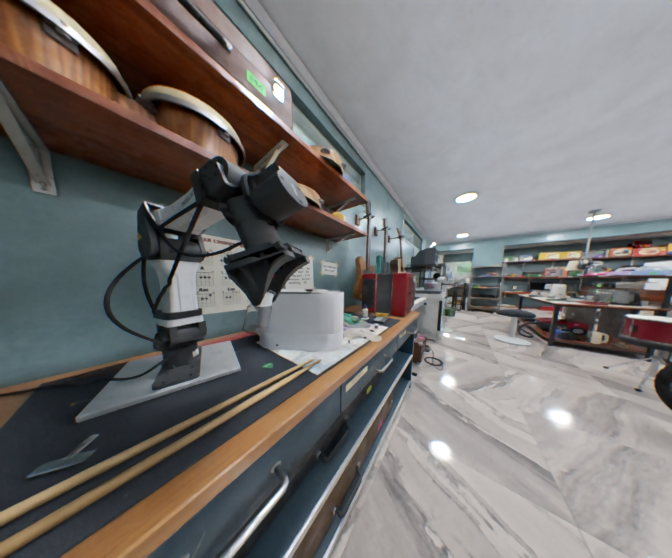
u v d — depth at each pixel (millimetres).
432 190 1925
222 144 423
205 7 347
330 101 968
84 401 289
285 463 264
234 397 287
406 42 728
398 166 1521
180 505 159
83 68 273
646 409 1006
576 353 1779
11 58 207
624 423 906
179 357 367
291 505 380
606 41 722
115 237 427
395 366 995
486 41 723
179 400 293
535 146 1288
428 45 737
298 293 528
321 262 1066
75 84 241
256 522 189
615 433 846
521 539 498
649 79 857
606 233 3052
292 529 344
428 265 2200
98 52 279
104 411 258
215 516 186
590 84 880
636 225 2865
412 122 1096
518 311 2008
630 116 1050
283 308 487
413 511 557
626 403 1054
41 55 242
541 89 904
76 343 395
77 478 170
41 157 343
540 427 879
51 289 365
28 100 251
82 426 240
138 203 452
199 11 340
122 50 338
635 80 861
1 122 260
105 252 417
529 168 1540
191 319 367
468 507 568
